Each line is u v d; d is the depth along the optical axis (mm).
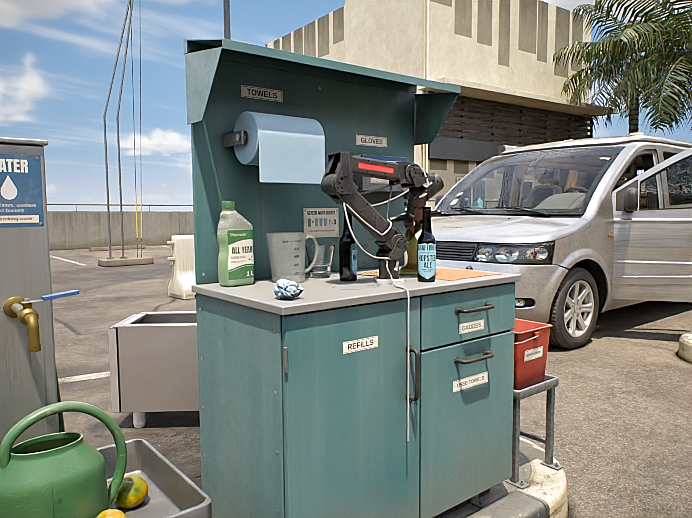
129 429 2976
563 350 4559
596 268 4748
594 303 4734
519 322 2261
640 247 4747
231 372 1539
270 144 1607
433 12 14513
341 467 1453
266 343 1384
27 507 1108
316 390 1386
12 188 1318
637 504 2191
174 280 7369
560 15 17670
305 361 1359
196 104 1585
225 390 1575
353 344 1452
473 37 15442
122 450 1279
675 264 4660
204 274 1688
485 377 1815
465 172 15586
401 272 1907
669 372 3934
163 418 3130
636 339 4921
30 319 1176
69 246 16814
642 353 4449
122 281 9188
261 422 1427
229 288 1597
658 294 4736
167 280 9279
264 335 1389
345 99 1982
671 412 3169
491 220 4895
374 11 15830
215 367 1615
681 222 4624
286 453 1348
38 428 1386
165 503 1355
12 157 1314
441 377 1679
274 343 1354
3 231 1313
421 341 1616
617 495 2261
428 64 14373
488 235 4526
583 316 4742
